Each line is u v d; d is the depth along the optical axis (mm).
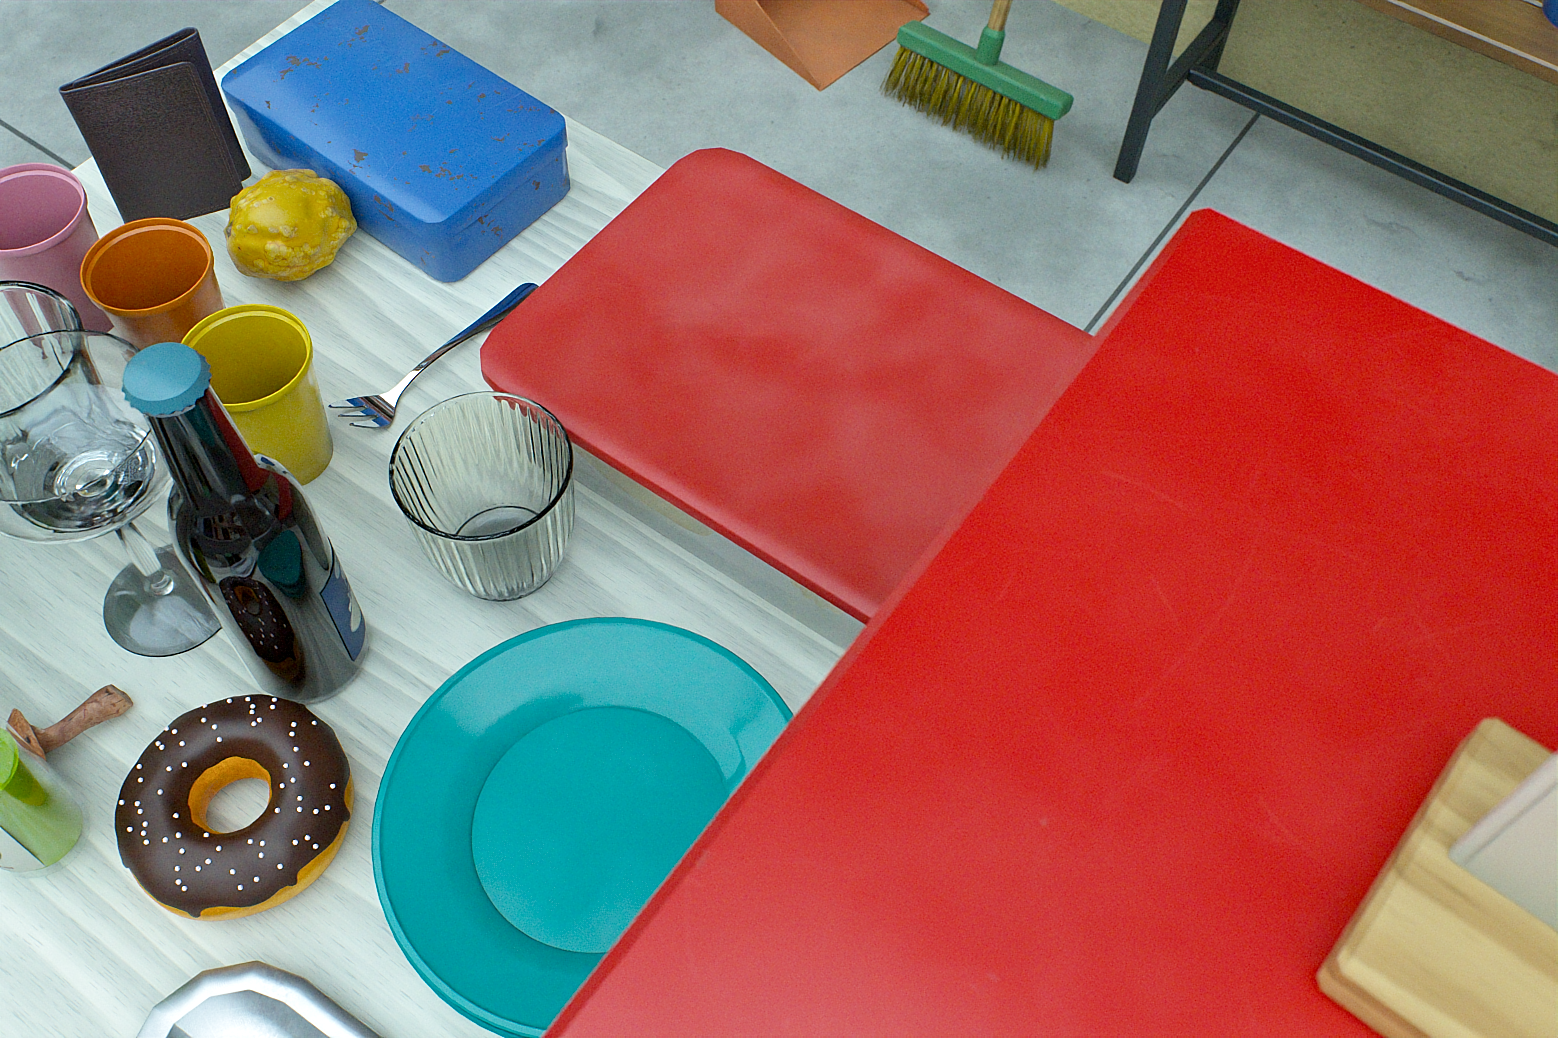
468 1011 602
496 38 2201
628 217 798
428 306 857
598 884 648
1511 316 1939
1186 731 322
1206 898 301
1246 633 335
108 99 806
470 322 851
